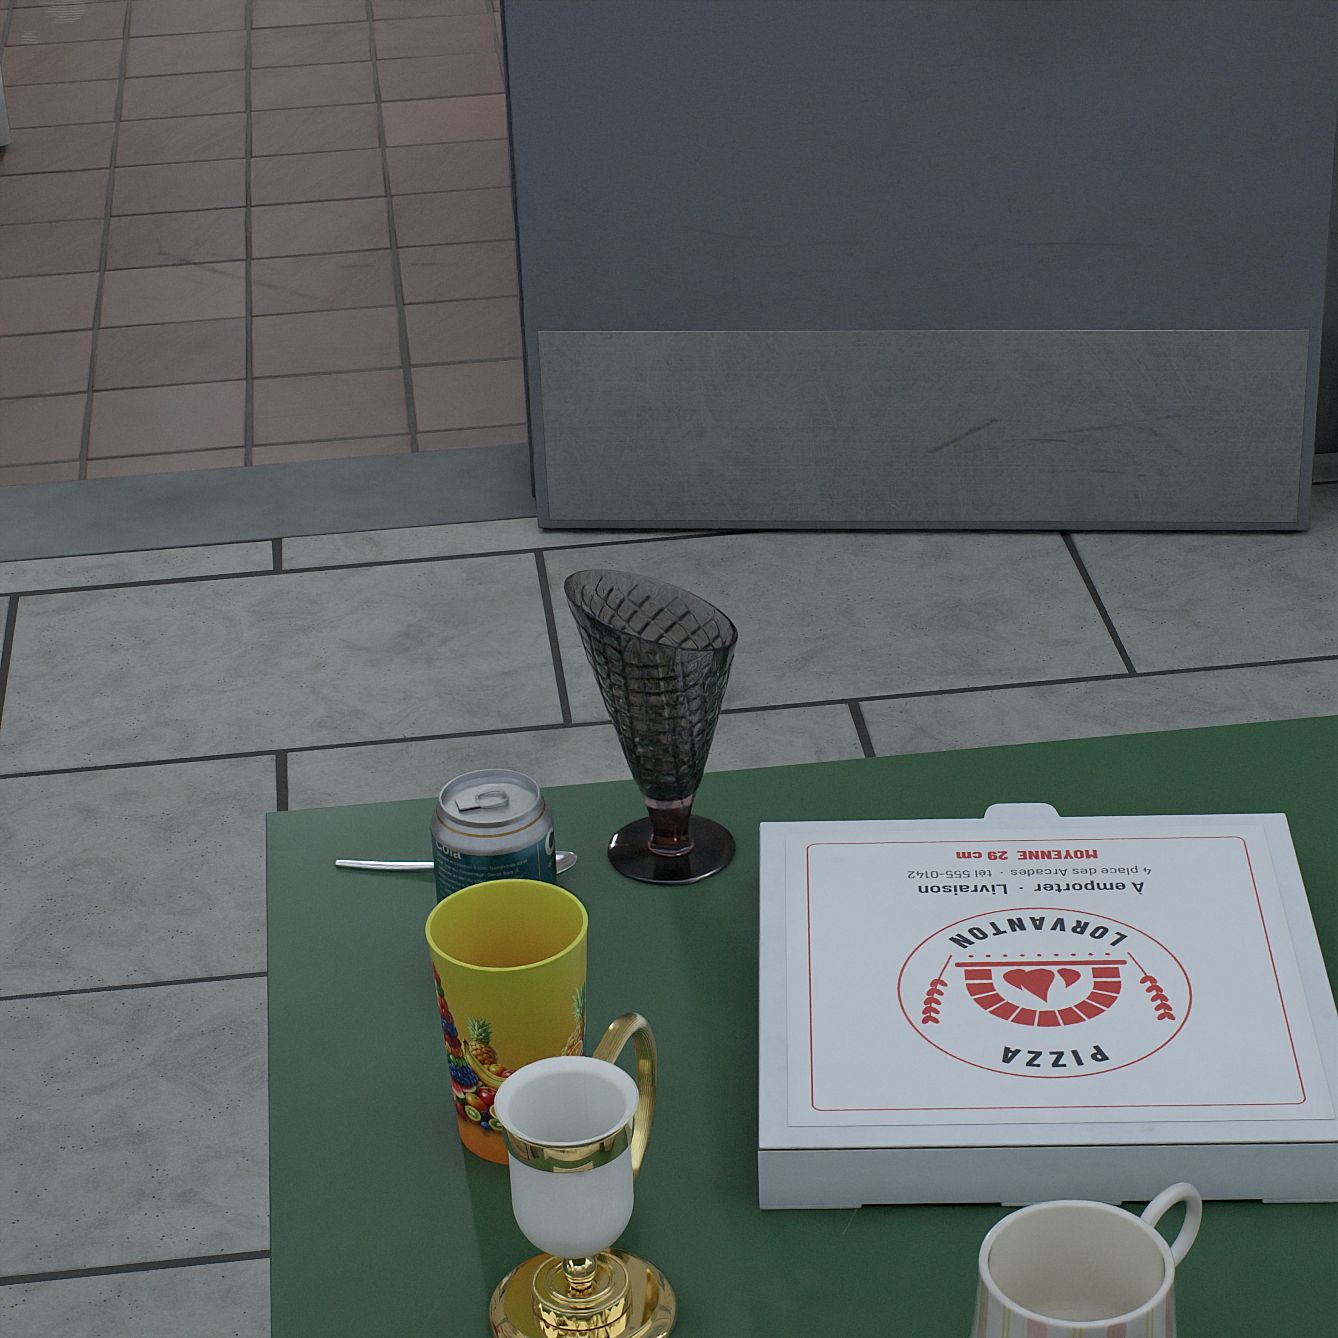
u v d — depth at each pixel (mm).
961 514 3745
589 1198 1468
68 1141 2825
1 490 3955
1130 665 3489
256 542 3815
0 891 3177
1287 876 1770
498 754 3372
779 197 3569
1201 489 3705
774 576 3691
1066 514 3734
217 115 5103
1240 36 3439
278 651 3581
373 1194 1622
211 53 5364
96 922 3123
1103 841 1806
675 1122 1665
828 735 3383
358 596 3688
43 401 4181
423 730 3419
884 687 3463
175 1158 2799
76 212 4760
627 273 3628
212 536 3827
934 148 3527
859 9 3457
